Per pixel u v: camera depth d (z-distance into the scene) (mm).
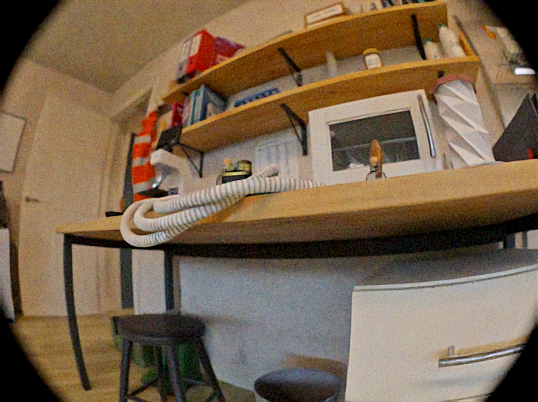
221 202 281
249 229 401
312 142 659
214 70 1136
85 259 1928
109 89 2334
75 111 1888
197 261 1302
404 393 230
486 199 188
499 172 164
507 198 184
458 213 284
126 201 2609
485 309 204
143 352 1112
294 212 265
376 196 225
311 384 700
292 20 1251
